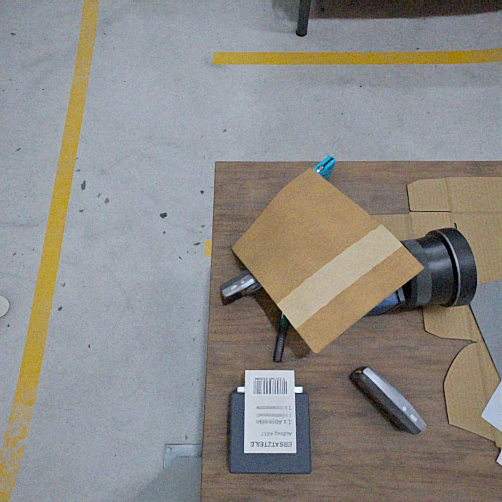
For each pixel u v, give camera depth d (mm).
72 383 1524
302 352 687
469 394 664
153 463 1440
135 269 1665
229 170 797
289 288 608
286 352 687
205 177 1801
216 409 658
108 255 1684
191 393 1514
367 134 1872
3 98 1926
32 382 1525
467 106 1921
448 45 2034
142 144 1853
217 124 1888
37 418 1486
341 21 2084
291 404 590
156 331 1585
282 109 1915
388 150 1846
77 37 2044
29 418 1486
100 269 1665
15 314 1606
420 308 712
